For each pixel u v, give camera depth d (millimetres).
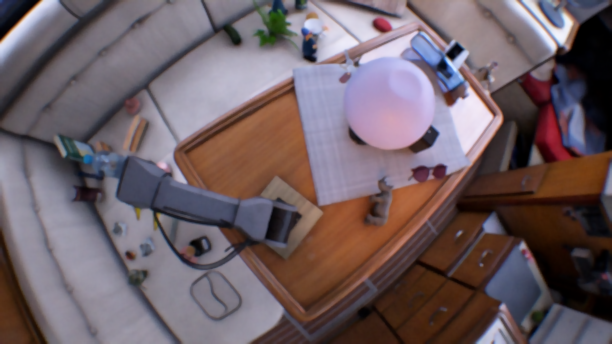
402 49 653
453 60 626
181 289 743
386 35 646
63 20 427
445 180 569
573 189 603
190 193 334
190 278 754
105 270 654
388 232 546
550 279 849
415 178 557
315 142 589
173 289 740
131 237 775
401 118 331
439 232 1429
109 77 736
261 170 577
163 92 899
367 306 1335
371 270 514
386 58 358
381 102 334
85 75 647
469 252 1050
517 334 589
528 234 905
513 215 962
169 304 727
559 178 717
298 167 578
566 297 712
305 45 839
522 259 768
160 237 777
